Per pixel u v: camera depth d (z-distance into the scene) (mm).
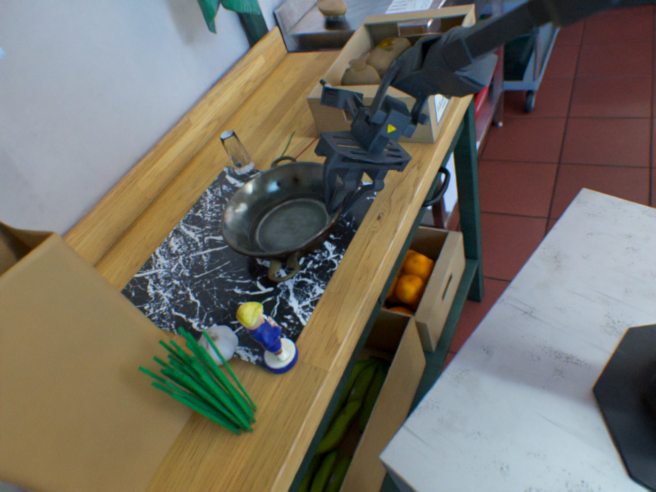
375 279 597
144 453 493
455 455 467
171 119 939
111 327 427
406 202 673
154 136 911
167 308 665
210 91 958
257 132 930
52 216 764
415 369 1095
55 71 729
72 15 737
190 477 488
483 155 1977
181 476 492
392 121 533
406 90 529
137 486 486
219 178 853
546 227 1636
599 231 595
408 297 1169
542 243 608
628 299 525
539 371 499
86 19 757
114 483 461
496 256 1612
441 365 1158
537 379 494
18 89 688
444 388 516
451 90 487
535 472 438
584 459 434
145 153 899
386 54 887
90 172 808
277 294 623
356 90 752
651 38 2190
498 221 1713
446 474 458
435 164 735
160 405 504
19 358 363
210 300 651
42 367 381
